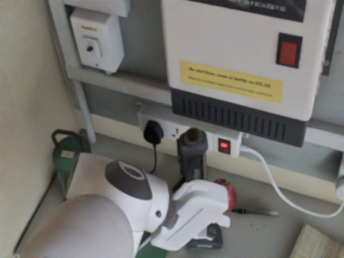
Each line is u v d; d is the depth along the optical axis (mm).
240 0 759
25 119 1147
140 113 1172
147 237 1166
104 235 463
